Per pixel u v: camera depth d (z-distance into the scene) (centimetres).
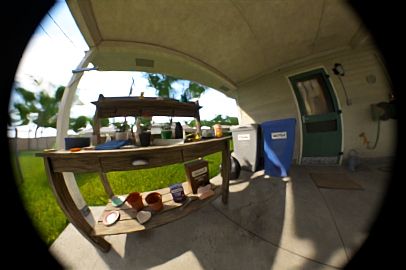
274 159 79.0
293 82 62.4
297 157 71.1
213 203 61.7
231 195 70.5
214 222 35.4
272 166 80.7
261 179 83.3
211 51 84.8
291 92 74.1
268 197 45.0
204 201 47.9
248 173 113.7
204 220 38.6
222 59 103.4
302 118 62.2
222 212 46.5
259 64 95.8
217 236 20.8
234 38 53.0
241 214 38.2
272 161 81.6
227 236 19.3
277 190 47.3
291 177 51.7
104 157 13.1
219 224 32.5
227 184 60.1
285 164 62.5
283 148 67.6
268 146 88.7
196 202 46.9
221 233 23.0
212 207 55.5
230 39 56.3
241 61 101.3
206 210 51.8
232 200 61.3
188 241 16.6
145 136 33.0
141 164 24.8
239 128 131.0
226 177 61.0
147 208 30.1
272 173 78.9
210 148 51.0
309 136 50.5
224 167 63.6
